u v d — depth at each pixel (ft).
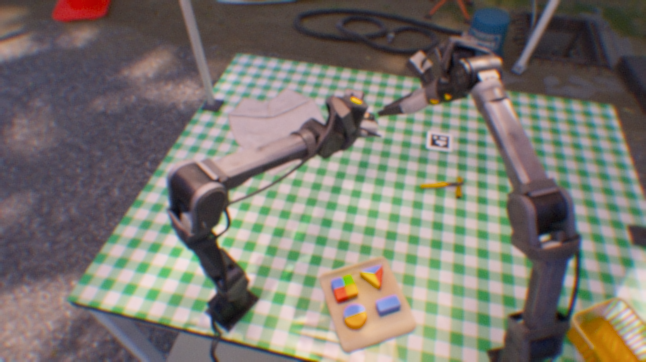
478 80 2.491
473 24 9.952
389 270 3.318
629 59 9.983
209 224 2.194
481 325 3.068
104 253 3.446
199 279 3.295
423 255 3.452
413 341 2.987
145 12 11.911
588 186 3.962
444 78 2.766
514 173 2.283
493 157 4.208
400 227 3.636
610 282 3.306
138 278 3.299
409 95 3.219
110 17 11.699
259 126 4.486
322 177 4.014
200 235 2.258
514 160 2.277
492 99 2.413
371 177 4.018
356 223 3.660
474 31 9.965
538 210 2.154
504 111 2.399
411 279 3.308
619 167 4.128
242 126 4.484
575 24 11.620
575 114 4.658
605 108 4.730
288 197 3.848
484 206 3.795
